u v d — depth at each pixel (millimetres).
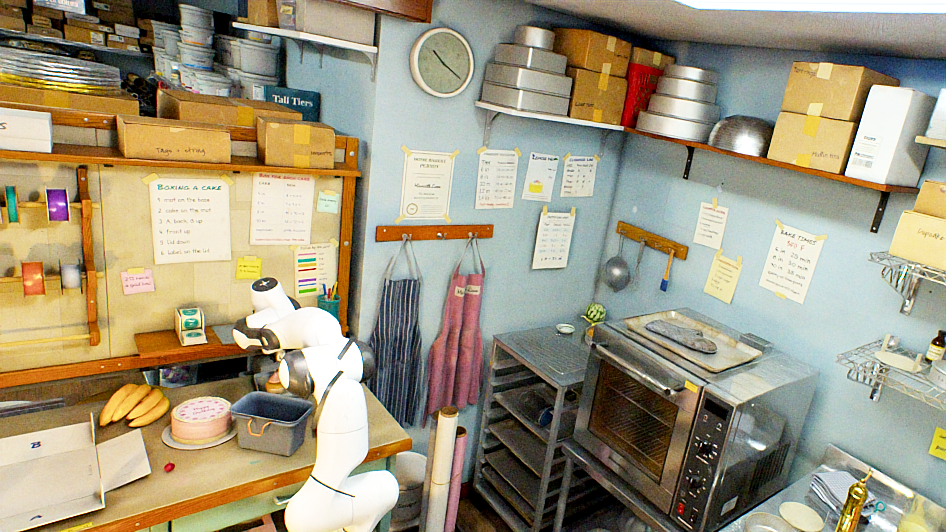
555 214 2801
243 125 2022
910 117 1776
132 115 1724
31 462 1593
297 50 2684
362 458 1361
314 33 1914
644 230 2930
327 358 1370
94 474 1584
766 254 2453
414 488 2418
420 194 2337
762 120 2178
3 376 1712
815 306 2309
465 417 2894
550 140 2688
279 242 2097
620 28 2645
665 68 2439
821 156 1934
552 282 2993
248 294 2086
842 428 2258
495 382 2813
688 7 1538
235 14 3439
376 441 1933
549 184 2766
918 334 2038
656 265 2902
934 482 2031
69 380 1845
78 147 1624
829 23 1675
